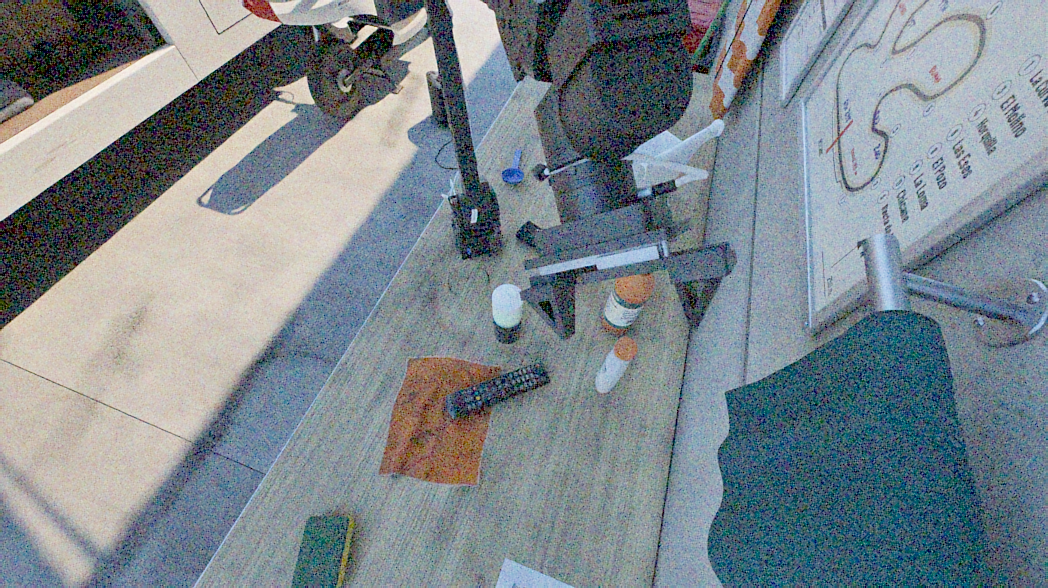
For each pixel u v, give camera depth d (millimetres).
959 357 258
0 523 1339
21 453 1452
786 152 653
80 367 1626
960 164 298
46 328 1708
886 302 230
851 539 185
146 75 1819
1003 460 216
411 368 786
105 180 2169
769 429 276
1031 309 223
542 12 220
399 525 647
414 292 878
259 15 1842
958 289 236
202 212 2080
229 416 1550
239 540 627
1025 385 217
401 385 767
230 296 1827
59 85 1689
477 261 930
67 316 1742
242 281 1871
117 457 1458
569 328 320
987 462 223
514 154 1131
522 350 817
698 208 1049
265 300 1824
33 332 1697
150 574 1284
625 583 619
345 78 2312
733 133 1049
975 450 231
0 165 1479
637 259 243
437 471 690
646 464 711
